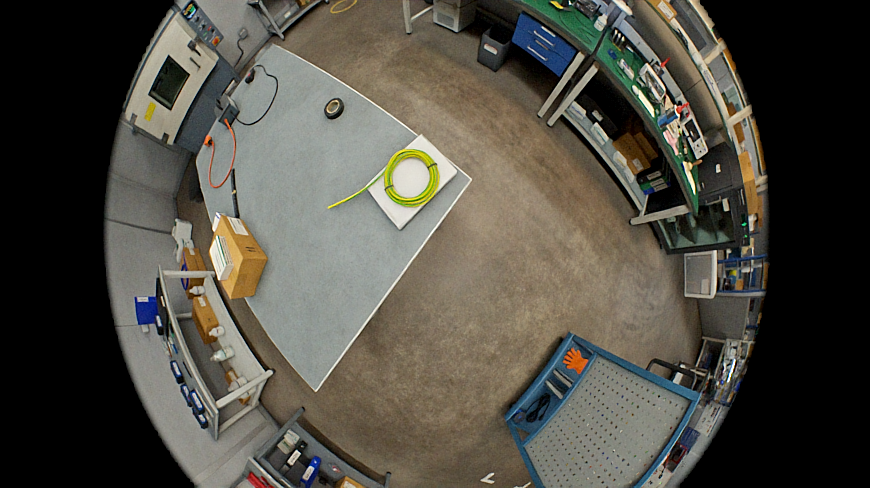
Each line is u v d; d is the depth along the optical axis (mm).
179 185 1318
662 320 1209
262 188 518
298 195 516
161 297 416
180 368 389
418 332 1227
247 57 1457
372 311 487
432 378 1193
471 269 1270
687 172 564
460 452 1115
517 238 1292
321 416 1131
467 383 1190
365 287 493
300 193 516
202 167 532
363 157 527
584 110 1174
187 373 396
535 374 1193
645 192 1148
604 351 746
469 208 1309
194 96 643
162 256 771
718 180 372
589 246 1290
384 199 495
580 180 1342
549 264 1276
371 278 495
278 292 486
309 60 1463
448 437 1135
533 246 1287
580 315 1237
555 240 1293
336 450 1088
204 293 1051
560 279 1265
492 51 1253
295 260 497
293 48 1501
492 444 1123
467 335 1227
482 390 1183
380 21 1514
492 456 1105
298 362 464
